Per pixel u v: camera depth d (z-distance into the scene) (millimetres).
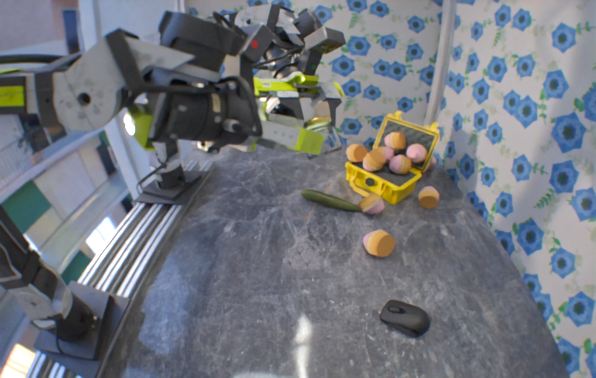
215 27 143
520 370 235
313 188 741
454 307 381
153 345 317
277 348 338
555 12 235
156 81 165
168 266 474
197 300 410
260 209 653
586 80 223
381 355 320
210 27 141
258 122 179
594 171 238
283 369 306
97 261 433
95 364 235
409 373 286
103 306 320
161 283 434
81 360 232
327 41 281
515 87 437
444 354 303
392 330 358
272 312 398
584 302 219
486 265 459
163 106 161
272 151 969
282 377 295
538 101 368
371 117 949
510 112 472
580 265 252
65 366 212
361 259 504
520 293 376
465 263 472
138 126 161
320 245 542
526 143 427
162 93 157
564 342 231
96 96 130
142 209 605
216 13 168
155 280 439
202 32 141
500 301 371
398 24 705
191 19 133
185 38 141
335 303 414
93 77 122
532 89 380
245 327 370
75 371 212
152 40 390
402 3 651
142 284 420
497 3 401
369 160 677
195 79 169
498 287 402
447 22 641
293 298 425
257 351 332
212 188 740
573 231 284
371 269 480
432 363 294
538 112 375
